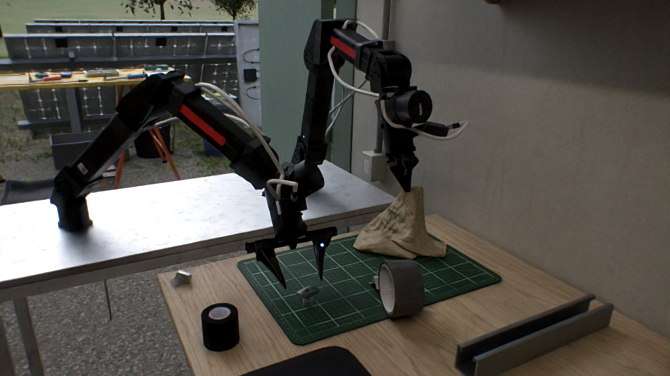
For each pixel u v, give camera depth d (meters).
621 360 0.724
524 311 0.840
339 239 1.090
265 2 2.419
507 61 0.989
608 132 0.824
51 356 1.898
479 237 1.118
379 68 0.920
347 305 0.844
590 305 0.861
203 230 1.066
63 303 2.241
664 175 0.755
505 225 1.060
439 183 1.236
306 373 0.683
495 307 0.850
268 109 2.605
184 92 0.881
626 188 0.811
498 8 0.989
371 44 0.999
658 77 0.741
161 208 1.181
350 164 1.625
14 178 3.880
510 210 1.041
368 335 0.771
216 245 1.039
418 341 0.759
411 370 0.697
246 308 0.836
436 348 0.743
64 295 2.304
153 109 0.913
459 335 0.774
